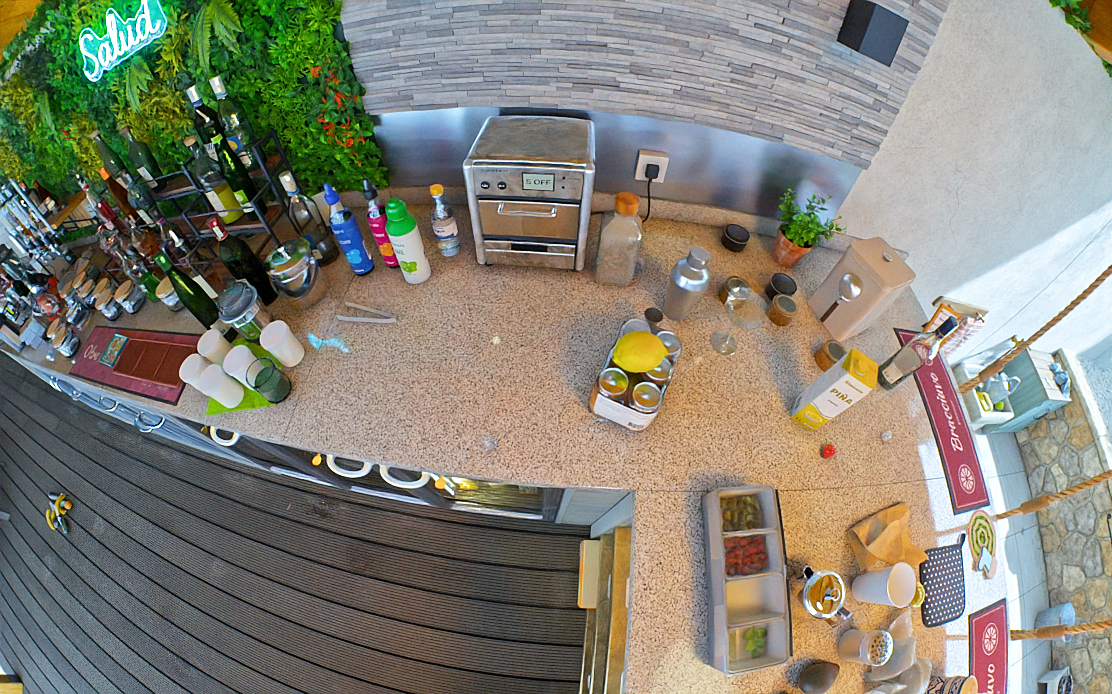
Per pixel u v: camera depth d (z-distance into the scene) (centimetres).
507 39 69.8
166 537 129.3
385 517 148.3
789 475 68.5
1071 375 106.3
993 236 82.4
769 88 70.5
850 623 49.9
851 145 76.0
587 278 97.4
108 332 88.5
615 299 93.6
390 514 149.1
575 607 130.1
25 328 78.2
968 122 56.2
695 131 86.6
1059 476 106.1
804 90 67.8
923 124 63.8
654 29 64.1
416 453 71.8
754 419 75.8
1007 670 30.6
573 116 88.0
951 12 35.3
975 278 101.8
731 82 71.6
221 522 138.7
